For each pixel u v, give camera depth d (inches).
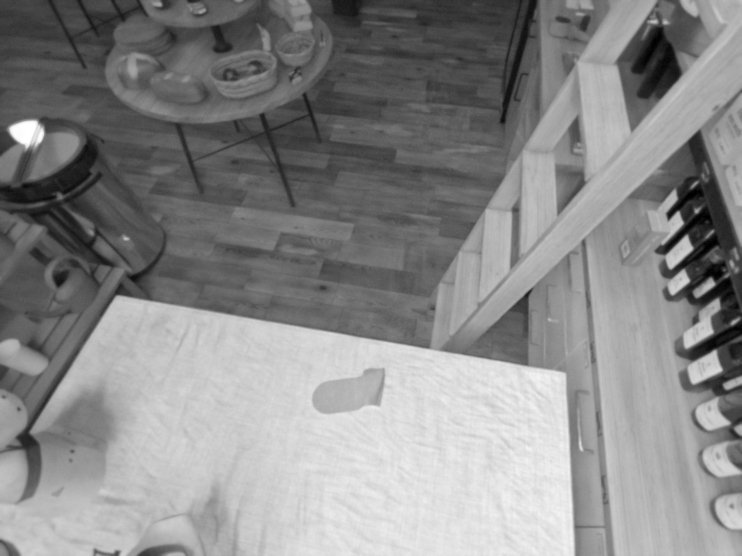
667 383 40.70
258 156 105.32
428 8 148.28
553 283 63.53
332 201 96.70
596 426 39.76
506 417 38.52
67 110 116.02
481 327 49.49
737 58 19.99
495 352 75.91
